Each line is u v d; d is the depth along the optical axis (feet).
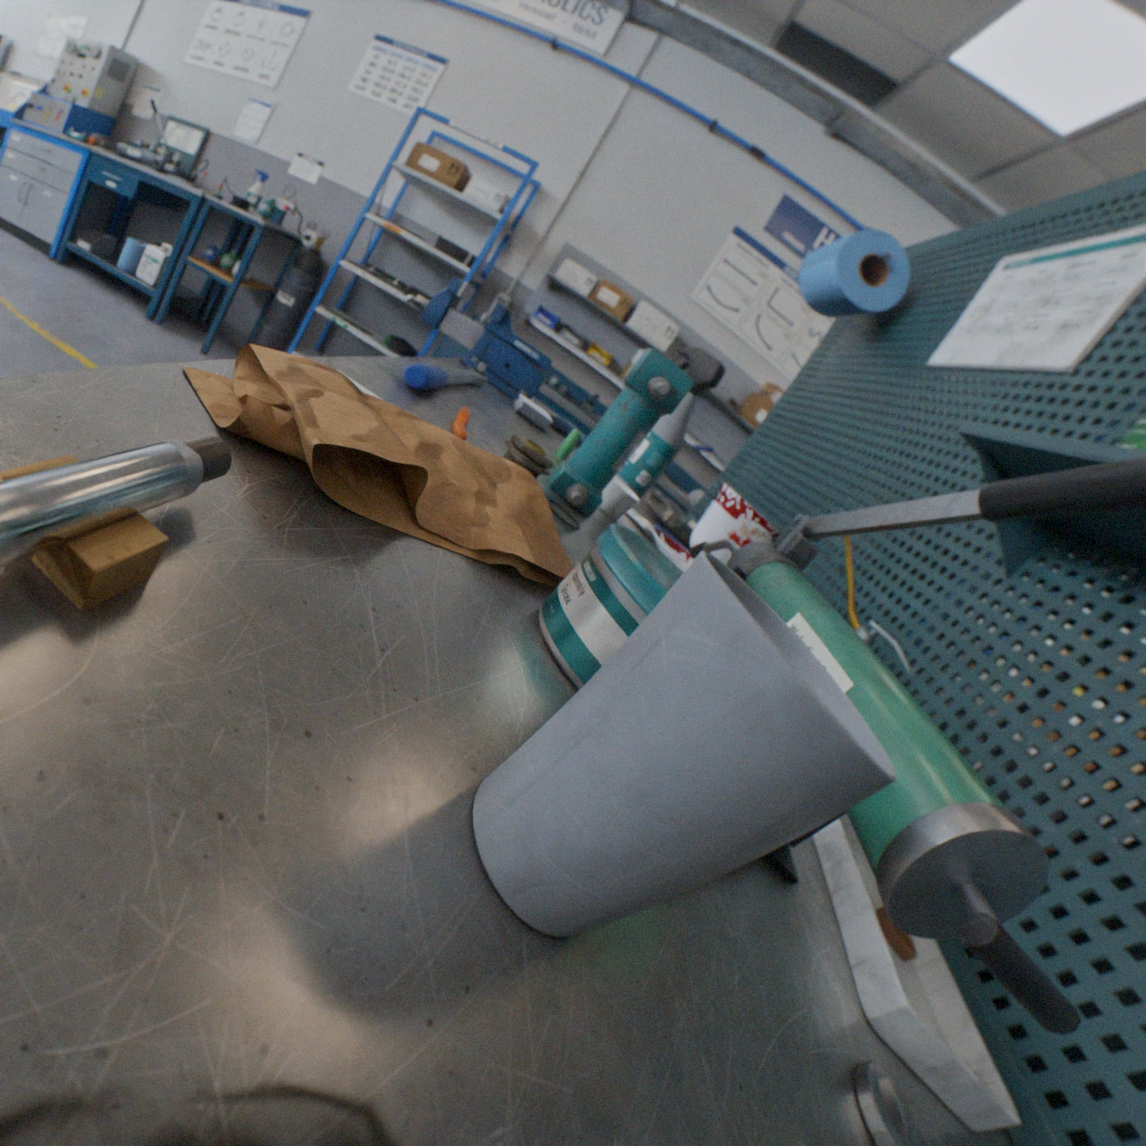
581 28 6.218
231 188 11.189
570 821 0.358
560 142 7.332
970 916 0.208
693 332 7.101
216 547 0.639
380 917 0.359
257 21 9.354
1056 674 0.556
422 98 8.338
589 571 0.774
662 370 1.401
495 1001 0.324
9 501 0.406
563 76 6.812
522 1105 0.257
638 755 0.318
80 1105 0.206
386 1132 0.231
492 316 3.253
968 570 0.954
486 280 8.989
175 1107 0.220
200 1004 0.272
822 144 4.701
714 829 0.267
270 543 0.693
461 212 8.802
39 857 0.309
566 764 0.379
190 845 0.356
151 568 0.543
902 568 1.277
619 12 5.726
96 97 11.165
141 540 0.509
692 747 0.282
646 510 2.762
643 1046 0.310
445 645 0.681
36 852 0.311
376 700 0.548
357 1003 0.300
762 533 1.507
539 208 7.989
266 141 10.363
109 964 0.274
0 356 7.367
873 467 1.698
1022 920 0.404
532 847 0.384
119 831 0.344
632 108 6.381
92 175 10.947
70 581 0.477
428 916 0.371
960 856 0.262
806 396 2.681
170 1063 0.239
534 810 0.393
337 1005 0.295
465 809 0.475
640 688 0.335
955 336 1.313
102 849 0.330
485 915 0.387
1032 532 0.720
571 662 0.752
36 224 12.292
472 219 8.737
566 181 7.541
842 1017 0.375
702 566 0.323
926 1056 0.304
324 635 0.596
